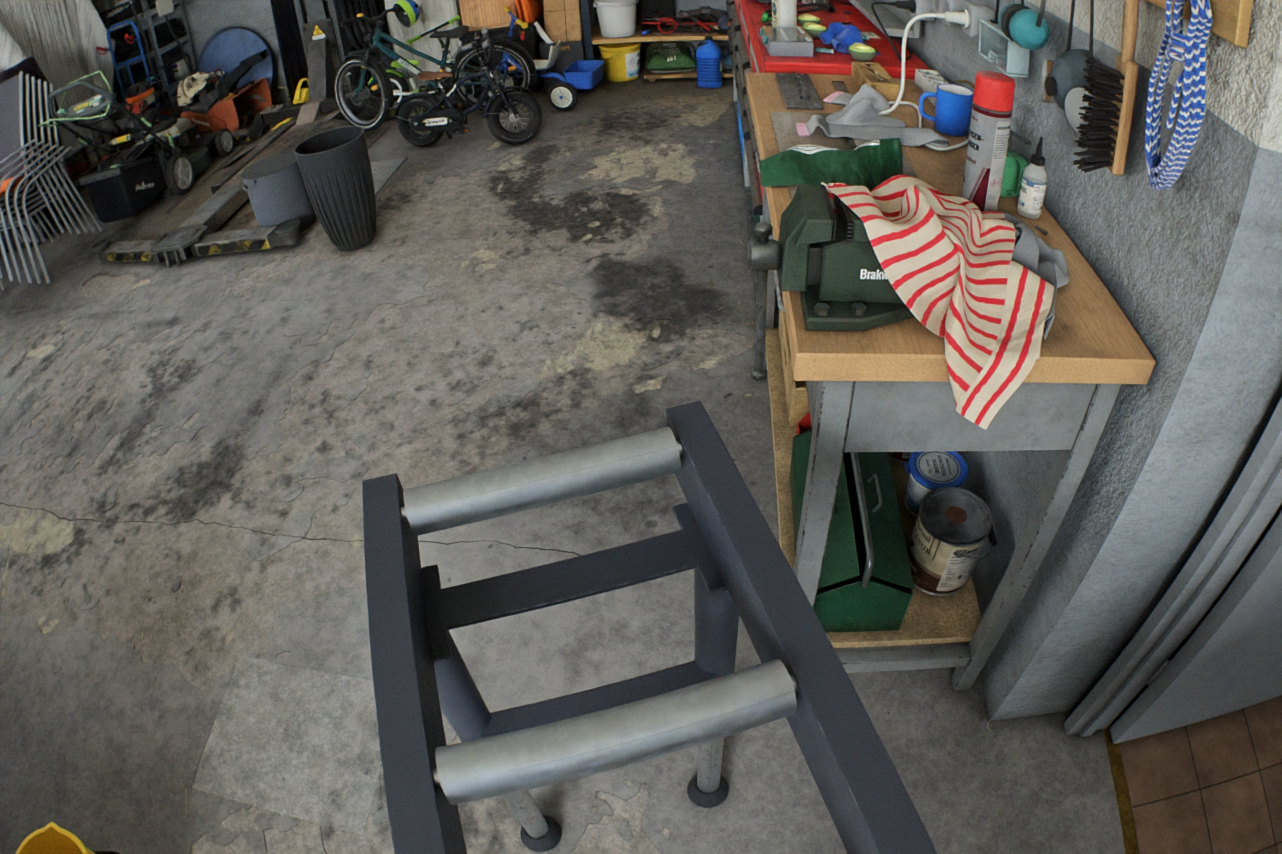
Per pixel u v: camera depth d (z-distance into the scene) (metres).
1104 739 1.228
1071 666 1.174
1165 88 0.691
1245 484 0.769
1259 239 0.593
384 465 2.064
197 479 2.069
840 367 0.843
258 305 2.840
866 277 0.851
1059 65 0.886
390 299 2.751
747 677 0.563
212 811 1.259
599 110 4.234
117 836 1.176
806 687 0.560
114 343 2.772
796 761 1.327
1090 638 1.108
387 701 0.574
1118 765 1.172
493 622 1.642
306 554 1.825
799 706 0.575
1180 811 1.047
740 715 0.546
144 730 1.402
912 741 1.322
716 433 0.794
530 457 2.044
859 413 0.930
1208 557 0.859
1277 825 0.926
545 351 2.412
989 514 1.339
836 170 1.172
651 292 2.627
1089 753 1.213
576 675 1.525
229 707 1.468
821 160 1.189
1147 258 0.804
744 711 0.546
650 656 1.548
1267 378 0.709
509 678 1.527
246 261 3.178
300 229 3.336
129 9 4.430
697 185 3.294
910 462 1.528
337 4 4.373
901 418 0.929
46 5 3.874
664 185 3.316
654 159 3.569
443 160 3.829
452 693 0.804
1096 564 0.970
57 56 4.164
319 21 4.384
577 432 2.106
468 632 1.624
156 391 2.453
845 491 1.420
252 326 2.718
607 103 4.331
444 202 3.393
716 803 1.270
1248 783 1.032
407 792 0.510
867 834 0.463
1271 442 0.711
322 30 4.430
